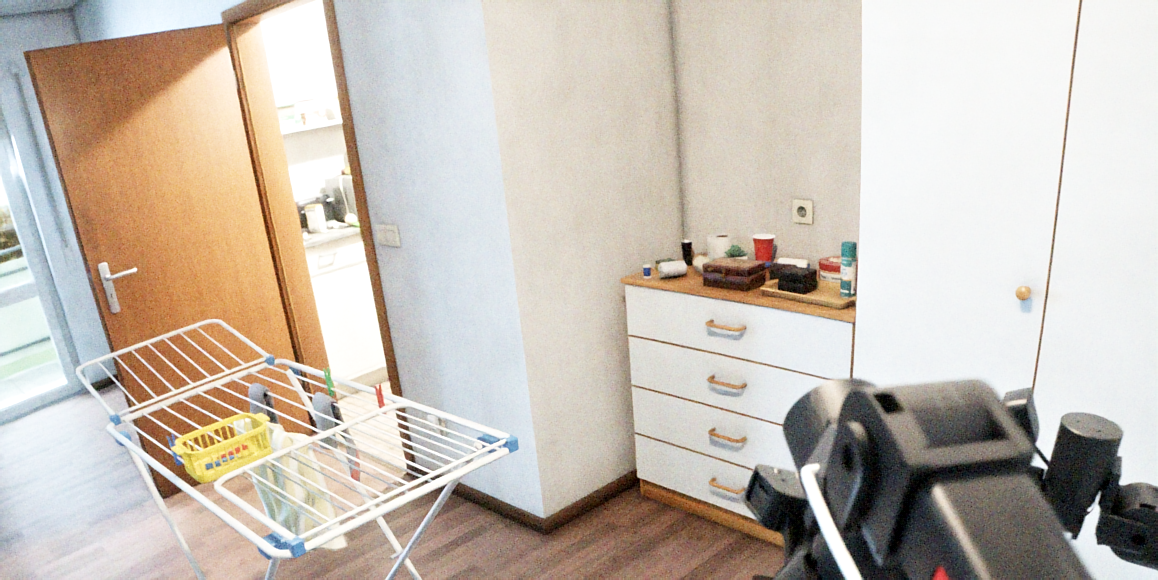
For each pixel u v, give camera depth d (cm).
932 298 191.6
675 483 309.8
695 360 276.6
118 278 327.1
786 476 51.8
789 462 266.3
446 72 241.5
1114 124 144.0
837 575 41.8
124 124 305.6
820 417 43.5
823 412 43.5
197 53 314.5
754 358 258.4
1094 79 142.9
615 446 323.1
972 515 30.0
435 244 284.5
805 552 44.4
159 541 339.9
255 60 332.8
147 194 322.9
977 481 31.1
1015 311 177.4
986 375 189.8
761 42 249.6
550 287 273.8
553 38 239.1
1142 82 137.0
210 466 167.5
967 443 33.1
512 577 288.5
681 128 288.4
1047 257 166.3
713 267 258.6
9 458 456.1
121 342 337.6
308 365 406.5
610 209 280.2
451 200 267.6
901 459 32.0
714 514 304.9
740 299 250.9
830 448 39.9
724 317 259.8
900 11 164.0
